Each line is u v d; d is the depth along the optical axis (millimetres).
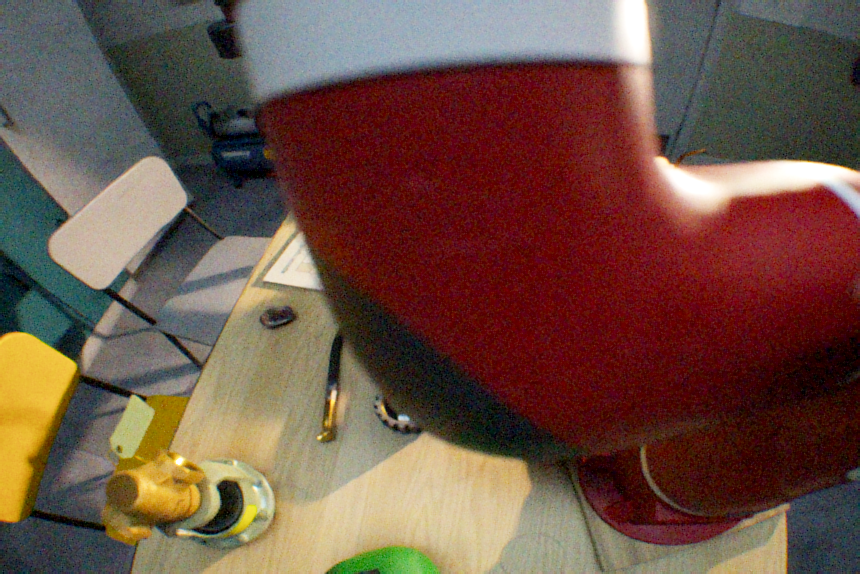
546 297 90
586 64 82
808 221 107
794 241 104
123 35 1498
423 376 109
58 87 1022
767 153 1807
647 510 302
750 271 102
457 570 324
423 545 346
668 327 96
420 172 78
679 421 113
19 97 885
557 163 78
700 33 1333
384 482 398
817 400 158
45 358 549
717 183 121
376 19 62
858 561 616
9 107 862
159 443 682
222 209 1942
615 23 69
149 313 1488
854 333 103
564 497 372
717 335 100
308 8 63
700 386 104
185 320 901
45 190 1093
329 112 76
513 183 78
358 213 87
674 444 267
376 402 437
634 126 84
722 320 100
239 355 523
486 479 394
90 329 1311
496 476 396
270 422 453
